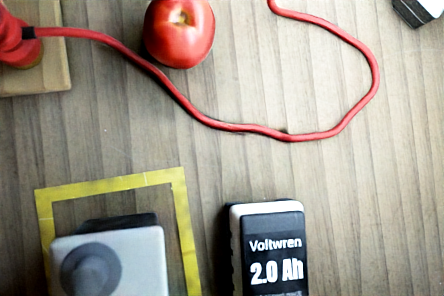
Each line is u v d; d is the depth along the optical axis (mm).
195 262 299
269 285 267
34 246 277
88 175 287
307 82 329
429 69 356
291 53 327
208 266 303
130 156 295
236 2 319
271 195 317
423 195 348
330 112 332
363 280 331
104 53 294
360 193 334
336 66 336
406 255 341
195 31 255
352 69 339
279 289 268
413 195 346
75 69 289
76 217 284
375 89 335
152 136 299
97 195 288
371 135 340
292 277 271
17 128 279
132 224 245
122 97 296
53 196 279
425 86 354
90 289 180
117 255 199
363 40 343
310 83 330
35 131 281
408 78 351
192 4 253
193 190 304
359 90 339
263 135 318
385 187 340
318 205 326
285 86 325
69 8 291
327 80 333
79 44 291
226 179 310
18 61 246
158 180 296
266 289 266
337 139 332
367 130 339
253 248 266
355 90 339
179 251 299
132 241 203
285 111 324
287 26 328
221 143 310
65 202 283
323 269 324
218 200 307
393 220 340
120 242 202
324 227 326
